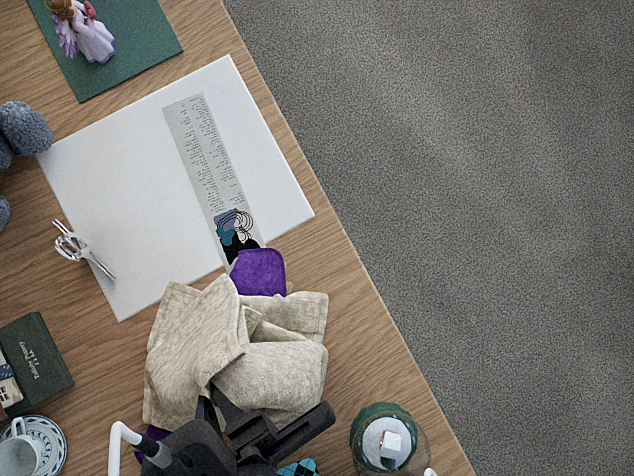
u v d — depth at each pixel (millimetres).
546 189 1484
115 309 672
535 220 1475
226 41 707
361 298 684
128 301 674
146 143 691
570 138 1498
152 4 703
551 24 1525
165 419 634
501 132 1493
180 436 327
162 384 577
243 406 497
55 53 694
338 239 690
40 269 674
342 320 681
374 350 679
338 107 1483
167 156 691
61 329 668
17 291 670
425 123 1488
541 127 1498
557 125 1500
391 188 1469
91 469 656
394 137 1481
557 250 1470
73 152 687
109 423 661
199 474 319
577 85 1512
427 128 1487
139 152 690
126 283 676
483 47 1512
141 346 670
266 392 518
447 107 1494
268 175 693
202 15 708
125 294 674
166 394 552
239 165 693
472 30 1515
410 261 1454
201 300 646
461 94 1498
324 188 1463
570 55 1519
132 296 674
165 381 573
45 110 691
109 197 684
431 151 1482
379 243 1455
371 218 1460
